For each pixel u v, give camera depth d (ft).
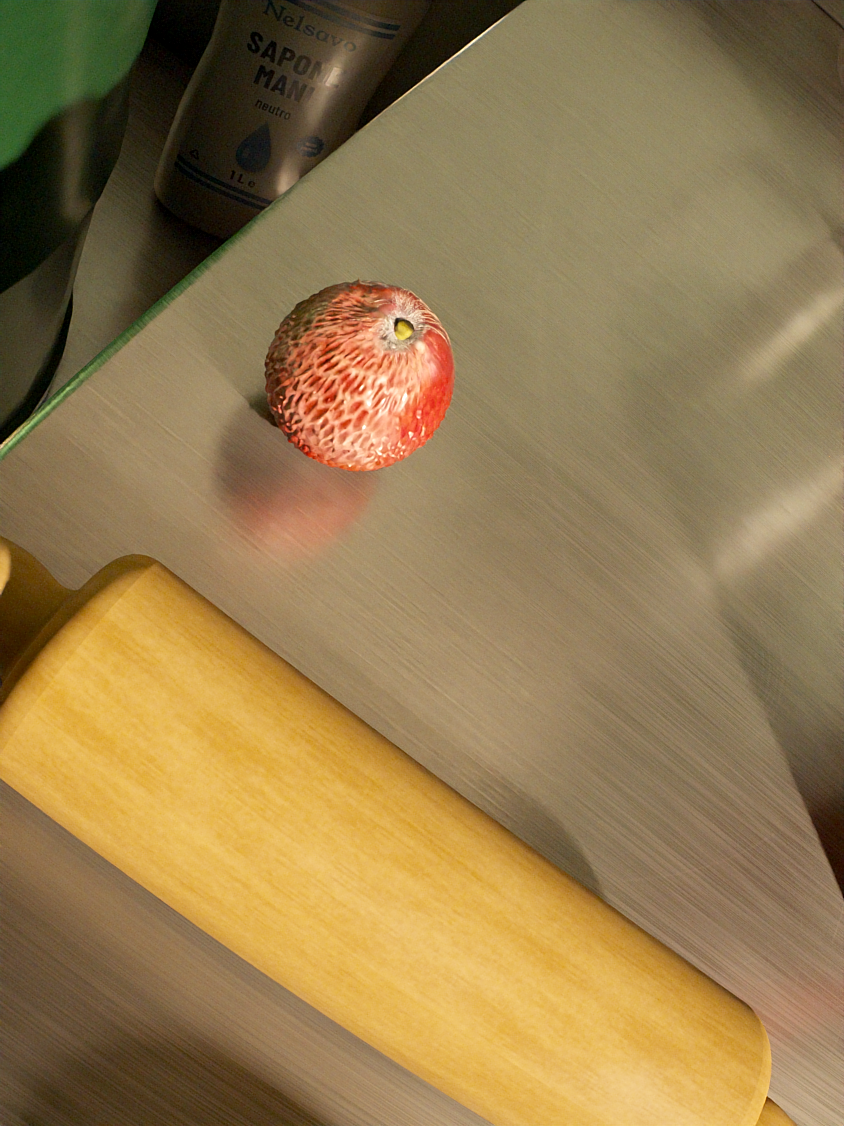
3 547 0.520
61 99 0.952
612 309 0.915
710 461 0.894
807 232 1.105
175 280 1.852
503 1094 0.510
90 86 0.993
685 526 0.852
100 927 0.557
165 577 0.524
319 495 0.720
